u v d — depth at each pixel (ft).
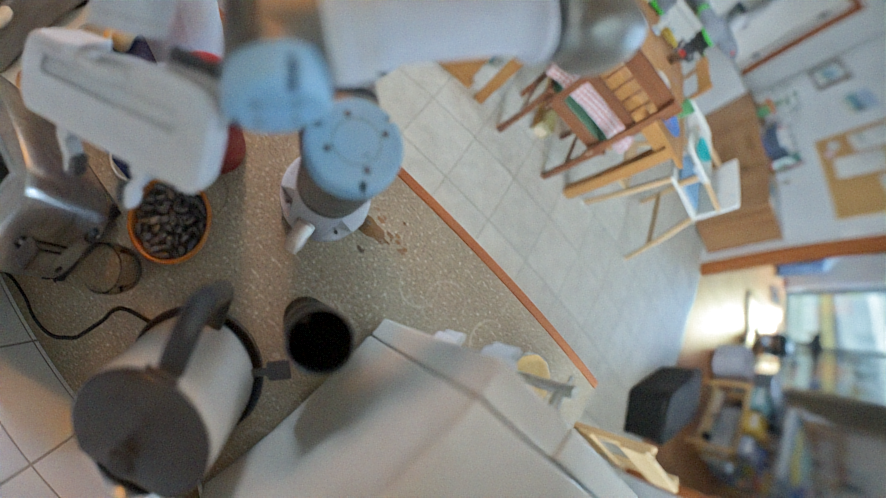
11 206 0.815
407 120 5.046
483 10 0.468
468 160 4.911
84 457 0.861
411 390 0.720
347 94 0.966
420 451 0.495
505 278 1.461
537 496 0.418
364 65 0.534
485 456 0.468
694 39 2.440
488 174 4.863
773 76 3.153
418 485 0.450
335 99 0.963
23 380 0.925
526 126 5.220
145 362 0.702
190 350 0.714
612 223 4.760
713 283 4.423
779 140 2.599
